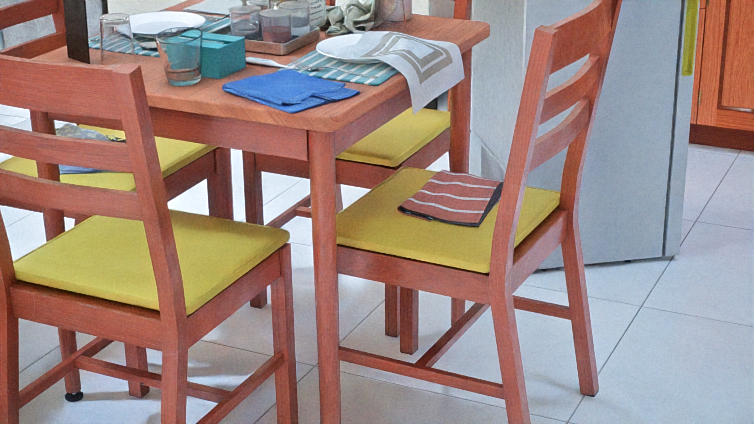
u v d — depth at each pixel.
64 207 2.208
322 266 2.421
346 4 2.835
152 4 5.041
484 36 2.840
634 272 3.442
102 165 2.130
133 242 2.521
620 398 2.844
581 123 2.566
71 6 2.591
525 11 3.167
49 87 2.085
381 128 3.136
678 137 3.373
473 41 2.786
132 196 2.152
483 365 2.988
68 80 2.068
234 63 2.530
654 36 3.254
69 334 2.798
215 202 3.151
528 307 2.855
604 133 3.325
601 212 3.407
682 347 3.056
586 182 3.366
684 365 2.976
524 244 2.560
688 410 2.794
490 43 3.487
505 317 2.435
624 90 3.292
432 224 2.589
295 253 3.582
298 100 2.338
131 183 2.820
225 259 2.433
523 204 2.668
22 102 2.118
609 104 3.298
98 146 2.119
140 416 2.798
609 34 2.547
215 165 3.112
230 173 3.279
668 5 3.231
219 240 2.523
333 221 2.396
